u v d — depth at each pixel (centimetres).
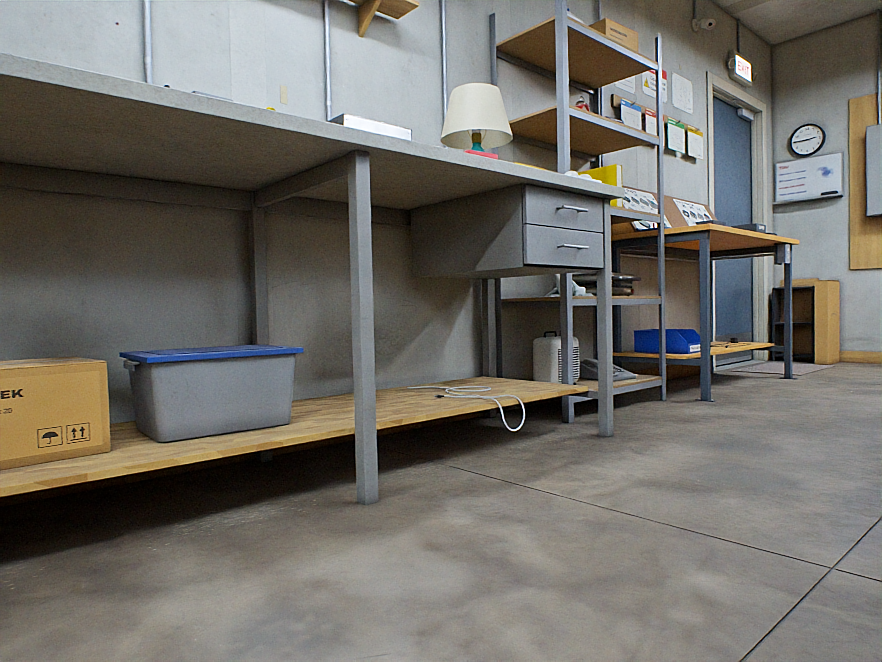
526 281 283.7
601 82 308.0
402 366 234.4
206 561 113.2
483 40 262.7
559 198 194.3
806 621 86.5
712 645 81.2
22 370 116.5
